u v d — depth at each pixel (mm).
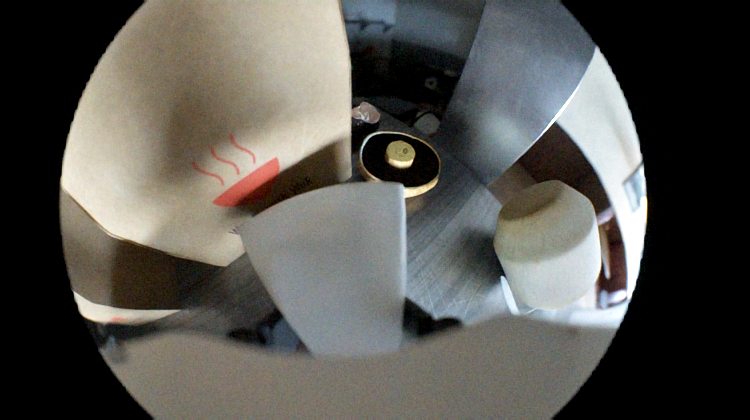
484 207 165
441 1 738
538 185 84
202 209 72
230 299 114
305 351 96
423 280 127
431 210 164
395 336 54
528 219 72
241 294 118
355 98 307
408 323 58
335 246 76
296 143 95
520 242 76
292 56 51
